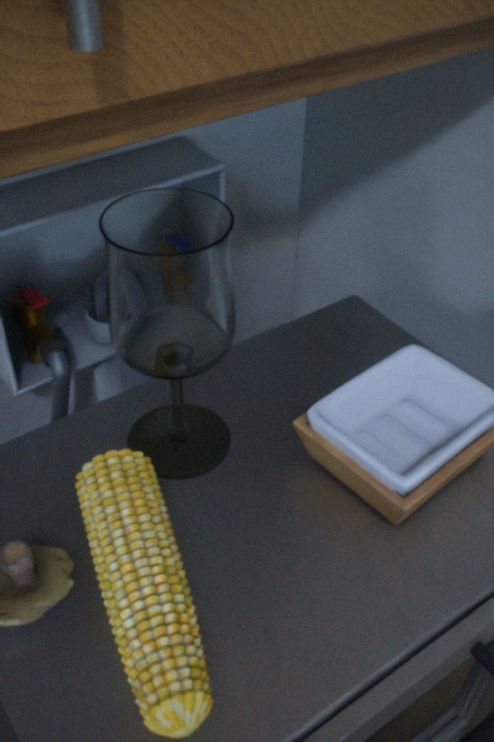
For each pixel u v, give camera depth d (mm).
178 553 426
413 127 698
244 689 394
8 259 687
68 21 221
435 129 678
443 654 415
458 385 516
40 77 257
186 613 390
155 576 394
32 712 382
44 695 389
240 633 418
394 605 434
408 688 401
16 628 417
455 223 701
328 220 854
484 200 663
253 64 307
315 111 801
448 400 522
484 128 634
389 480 447
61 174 665
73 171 670
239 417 548
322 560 456
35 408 814
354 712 390
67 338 750
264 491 496
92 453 518
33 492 491
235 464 513
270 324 982
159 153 702
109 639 414
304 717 383
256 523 476
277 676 400
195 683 359
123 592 391
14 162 291
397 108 705
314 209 868
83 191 642
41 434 531
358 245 828
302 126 823
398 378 530
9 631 416
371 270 826
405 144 714
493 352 725
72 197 633
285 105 792
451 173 682
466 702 550
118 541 409
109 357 735
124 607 385
